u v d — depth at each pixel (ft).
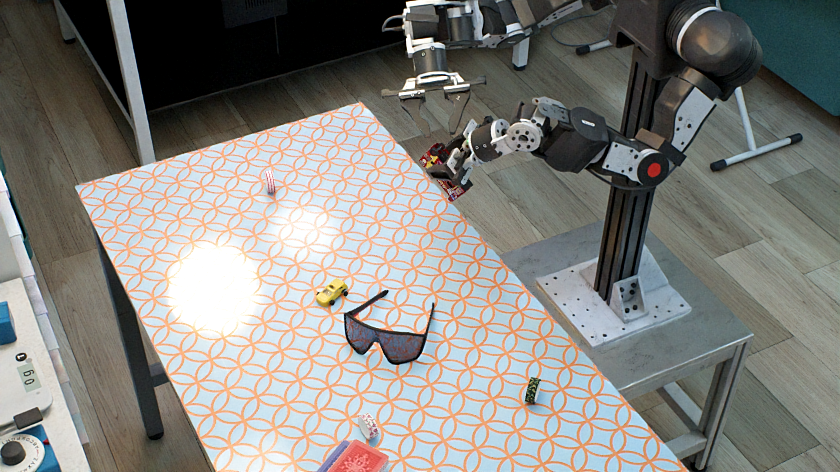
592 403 5.559
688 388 8.916
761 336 9.373
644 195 6.779
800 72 11.550
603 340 7.149
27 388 5.524
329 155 7.089
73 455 5.290
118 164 11.025
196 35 11.477
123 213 6.617
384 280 6.214
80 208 10.494
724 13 5.515
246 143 7.171
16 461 5.075
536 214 10.544
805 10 11.185
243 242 6.437
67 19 11.930
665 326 7.300
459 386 5.629
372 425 5.287
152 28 11.567
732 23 5.455
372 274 6.250
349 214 6.646
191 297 6.084
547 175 11.007
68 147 11.223
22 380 5.564
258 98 11.948
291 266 6.289
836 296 9.759
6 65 12.355
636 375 6.968
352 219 6.612
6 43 12.706
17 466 5.079
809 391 8.914
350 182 6.881
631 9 5.923
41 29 12.954
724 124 11.732
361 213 6.655
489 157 5.555
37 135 11.367
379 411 5.496
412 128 11.576
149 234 6.476
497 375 5.690
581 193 10.800
